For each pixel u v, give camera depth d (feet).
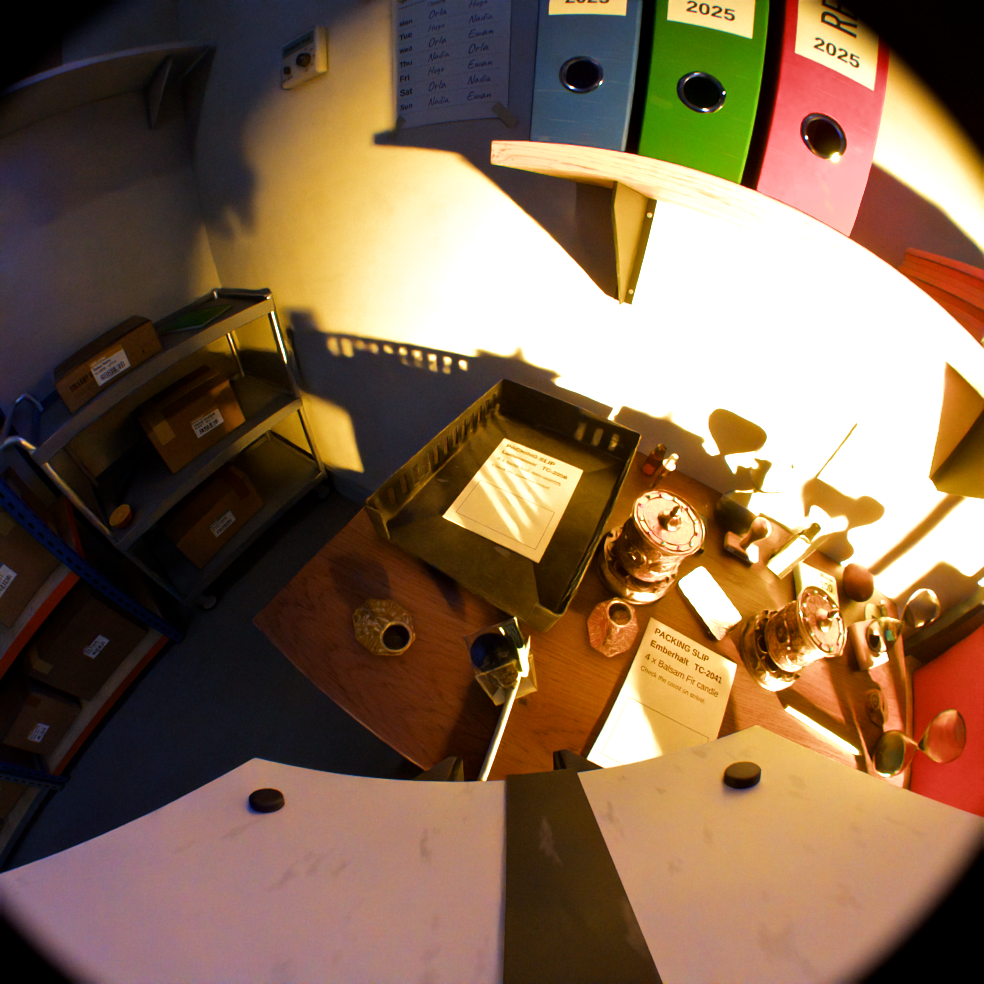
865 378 0.851
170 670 2.988
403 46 0.801
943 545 0.792
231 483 3.506
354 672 1.098
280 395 3.613
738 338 1.179
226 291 3.178
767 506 1.564
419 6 0.582
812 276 0.791
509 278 1.638
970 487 0.493
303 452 4.742
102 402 1.664
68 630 1.957
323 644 1.154
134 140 1.239
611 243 1.239
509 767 0.913
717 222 0.910
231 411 3.075
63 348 1.852
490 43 0.702
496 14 0.563
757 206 0.424
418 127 1.184
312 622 1.205
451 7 0.568
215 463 2.868
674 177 0.490
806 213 0.366
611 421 1.708
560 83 0.439
